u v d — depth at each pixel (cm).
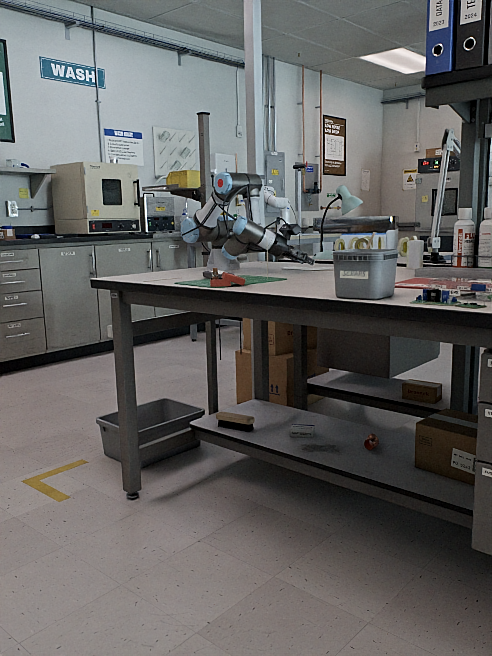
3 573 173.4
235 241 202.2
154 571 172.6
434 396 254.9
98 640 144.6
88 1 477.2
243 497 217.1
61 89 475.9
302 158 719.3
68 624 150.7
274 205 459.9
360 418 299.0
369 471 189.5
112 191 486.3
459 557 176.0
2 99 441.1
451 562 173.6
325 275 196.0
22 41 448.3
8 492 225.7
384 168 858.1
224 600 158.7
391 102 836.1
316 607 155.0
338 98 762.4
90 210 444.3
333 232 548.4
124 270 461.8
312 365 321.0
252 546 184.5
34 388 367.6
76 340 436.1
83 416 312.2
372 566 172.5
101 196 450.2
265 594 160.8
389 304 128.9
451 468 182.5
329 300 138.9
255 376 267.7
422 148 816.1
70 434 286.1
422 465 189.8
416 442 190.1
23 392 359.4
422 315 123.9
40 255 408.0
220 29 555.3
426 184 733.9
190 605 157.0
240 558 178.2
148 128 543.7
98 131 505.1
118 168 459.0
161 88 550.1
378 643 141.4
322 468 195.7
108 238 444.8
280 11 510.7
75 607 157.3
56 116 475.1
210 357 255.2
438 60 171.5
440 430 183.4
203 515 204.6
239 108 629.5
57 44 469.4
